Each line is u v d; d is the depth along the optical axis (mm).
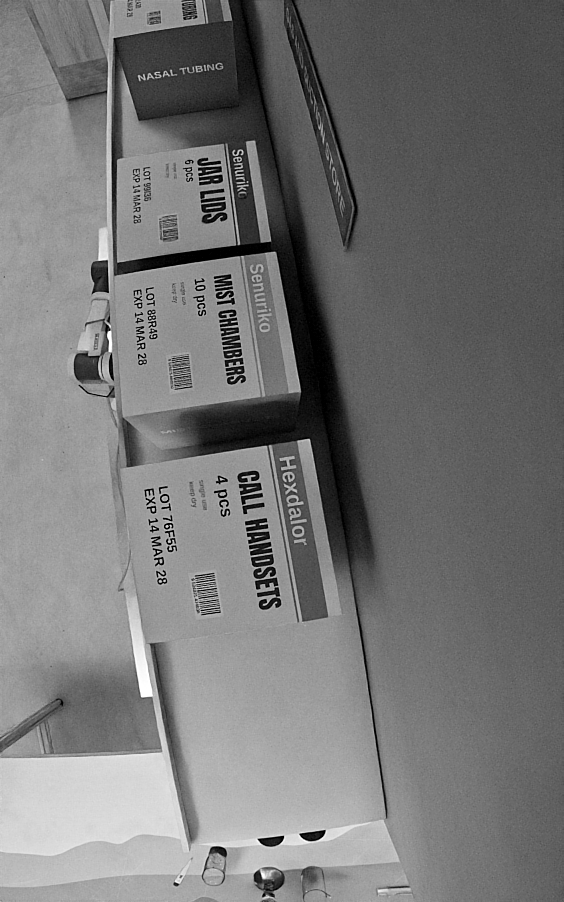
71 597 2182
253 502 434
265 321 484
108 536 2233
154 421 498
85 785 1338
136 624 1324
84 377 1005
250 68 755
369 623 532
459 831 267
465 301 185
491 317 167
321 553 427
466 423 206
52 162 2606
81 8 2089
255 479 437
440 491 252
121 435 619
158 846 1306
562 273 121
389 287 281
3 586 2186
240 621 416
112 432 1417
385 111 222
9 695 2095
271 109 660
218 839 547
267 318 485
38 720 1846
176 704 579
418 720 354
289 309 669
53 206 2546
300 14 349
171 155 545
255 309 487
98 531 2237
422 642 322
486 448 190
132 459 632
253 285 491
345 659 591
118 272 679
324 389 619
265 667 589
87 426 2322
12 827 1304
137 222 527
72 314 2424
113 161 709
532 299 138
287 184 638
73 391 2352
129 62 612
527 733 173
